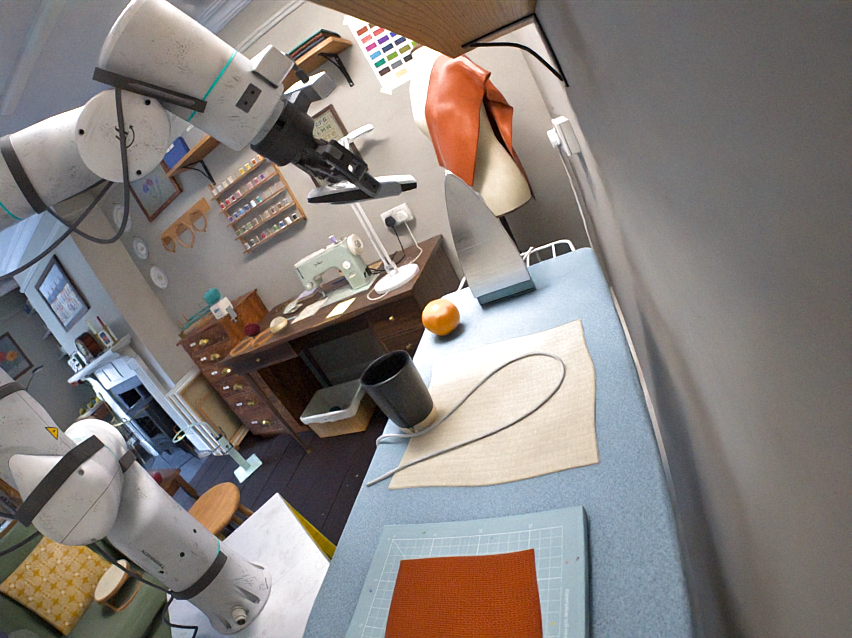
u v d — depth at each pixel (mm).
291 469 2201
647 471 332
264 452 2513
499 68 1522
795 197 101
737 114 119
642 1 152
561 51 480
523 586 280
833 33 57
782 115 91
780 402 156
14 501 1703
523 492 388
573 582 263
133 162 329
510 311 730
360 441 2145
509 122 1277
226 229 2268
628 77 243
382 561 367
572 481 369
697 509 525
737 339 208
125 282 2517
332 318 1632
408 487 471
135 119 310
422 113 1326
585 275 706
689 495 607
